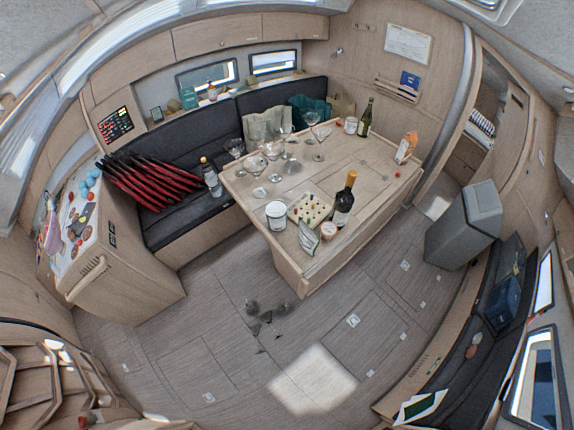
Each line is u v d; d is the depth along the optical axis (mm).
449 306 1123
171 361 921
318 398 826
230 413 717
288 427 662
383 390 803
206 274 1374
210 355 999
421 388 533
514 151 658
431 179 1467
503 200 879
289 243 760
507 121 710
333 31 1350
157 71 1079
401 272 1361
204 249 1447
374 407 688
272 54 1636
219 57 1362
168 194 1109
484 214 811
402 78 1164
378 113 1591
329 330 1130
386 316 1159
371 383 859
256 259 1464
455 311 979
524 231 663
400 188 982
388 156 1124
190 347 1017
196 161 1472
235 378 911
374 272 1378
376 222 985
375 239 1559
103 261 551
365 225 836
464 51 527
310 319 1182
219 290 1301
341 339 1086
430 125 1235
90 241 531
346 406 762
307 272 708
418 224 1641
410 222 1658
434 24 591
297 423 688
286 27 1155
